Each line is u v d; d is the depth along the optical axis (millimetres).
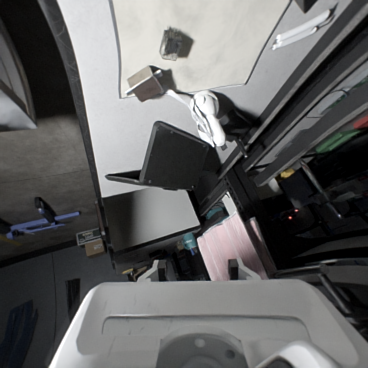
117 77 394
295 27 450
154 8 321
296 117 728
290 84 568
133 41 346
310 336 139
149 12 322
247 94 573
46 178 1828
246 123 652
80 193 2262
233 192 946
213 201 1368
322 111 780
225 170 930
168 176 610
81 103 416
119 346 136
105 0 301
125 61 370
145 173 541
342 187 905
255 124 711
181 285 185
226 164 906
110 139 537
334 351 131
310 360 70
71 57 339
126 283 192
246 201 928
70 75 363
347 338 136
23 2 914
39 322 2985
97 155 575
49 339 2941
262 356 119
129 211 1379
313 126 681
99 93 410
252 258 462
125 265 1738
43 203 2173
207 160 848
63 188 2060
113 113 466
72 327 154
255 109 650
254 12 385
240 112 636
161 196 1491
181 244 1651
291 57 512
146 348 133
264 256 462
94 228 3402
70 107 1297
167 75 427
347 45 596
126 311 161
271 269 450
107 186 746
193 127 617
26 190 1880
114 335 146
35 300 3065
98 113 452
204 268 1606
